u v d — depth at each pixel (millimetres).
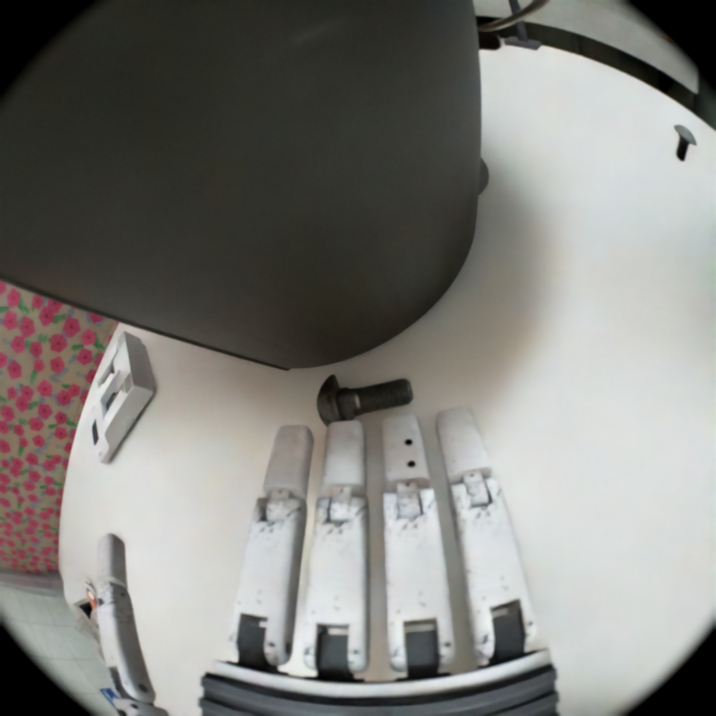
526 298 152
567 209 157
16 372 195
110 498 230
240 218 59
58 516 283
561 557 103
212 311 89
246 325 104
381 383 153
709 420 83
